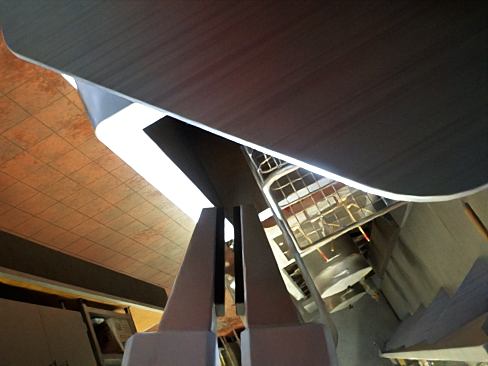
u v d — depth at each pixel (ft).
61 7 0.833
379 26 0.649
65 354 7.420
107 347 9.583
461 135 0.560
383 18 0.653
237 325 24.828
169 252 11.476
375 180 0.564
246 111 0.649
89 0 0.821
